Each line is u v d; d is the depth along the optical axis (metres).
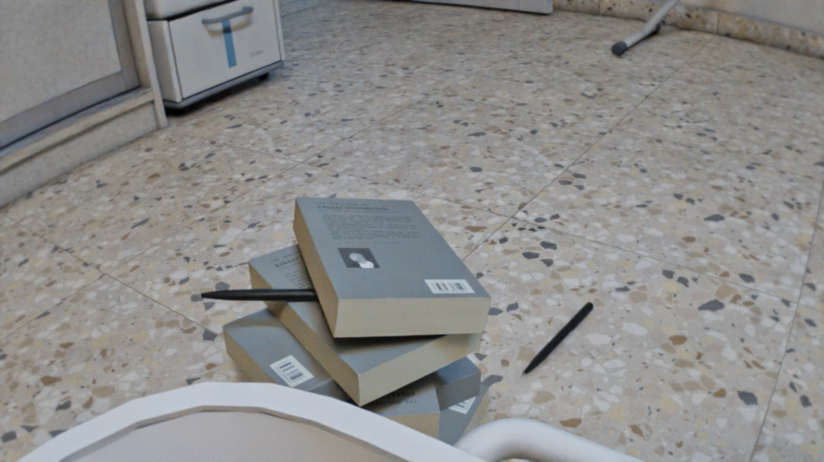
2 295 0.846
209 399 0.269
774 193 0.938
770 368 0.624
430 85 1.439
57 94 1.167
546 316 0.729
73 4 1.126
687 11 1.833
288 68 1.651
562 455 0.236
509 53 1.634
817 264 0.771
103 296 0.825
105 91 1.252
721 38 1.768
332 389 0.488
